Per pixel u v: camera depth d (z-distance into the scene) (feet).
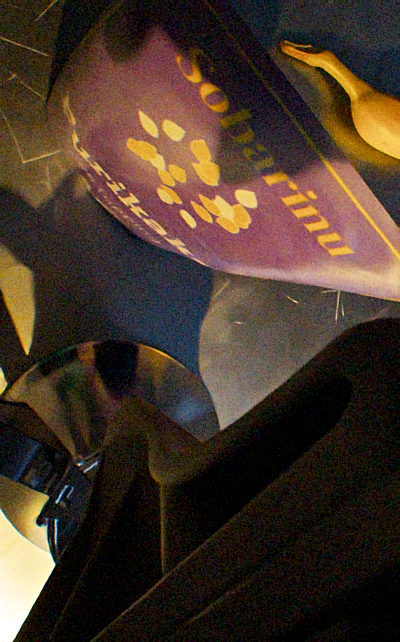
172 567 0.195
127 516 0.333
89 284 1.046
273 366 1.274
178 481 0.201
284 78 0.495
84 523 0.384
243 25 0.468
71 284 1.028
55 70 0.942
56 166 0.977
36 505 0.911
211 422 1.182
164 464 0.231
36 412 0.962
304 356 1.309
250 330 1.233
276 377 1.282
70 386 0.987
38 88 0.933
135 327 1.106
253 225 0.679
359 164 1.295
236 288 1.201
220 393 1.221
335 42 1.212
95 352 1.045
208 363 1.196
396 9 1.270
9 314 0.976
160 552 0.295
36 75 0.926
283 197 0.613
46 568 1.074
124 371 1.043
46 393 0.978
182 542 0.199
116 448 0.414
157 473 0.232
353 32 1.228
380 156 1.318
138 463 0.368
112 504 0.377
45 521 0.779
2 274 0.959
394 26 1.275
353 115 1.219
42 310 1.007
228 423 1.241
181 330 1.155
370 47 1.256
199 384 1.179
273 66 0.490
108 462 0.416
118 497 0.373
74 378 0.999
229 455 0.165
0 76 0.894
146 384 1.048
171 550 0.199
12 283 0.971
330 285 0.740
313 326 1.307
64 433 0.918
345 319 1.346
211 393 1.210
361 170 1.300
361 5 1.225
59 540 0.808
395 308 1.411
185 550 0.196
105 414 0.941
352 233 0.614
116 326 1.086
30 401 0.974
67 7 0.928
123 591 0.300
